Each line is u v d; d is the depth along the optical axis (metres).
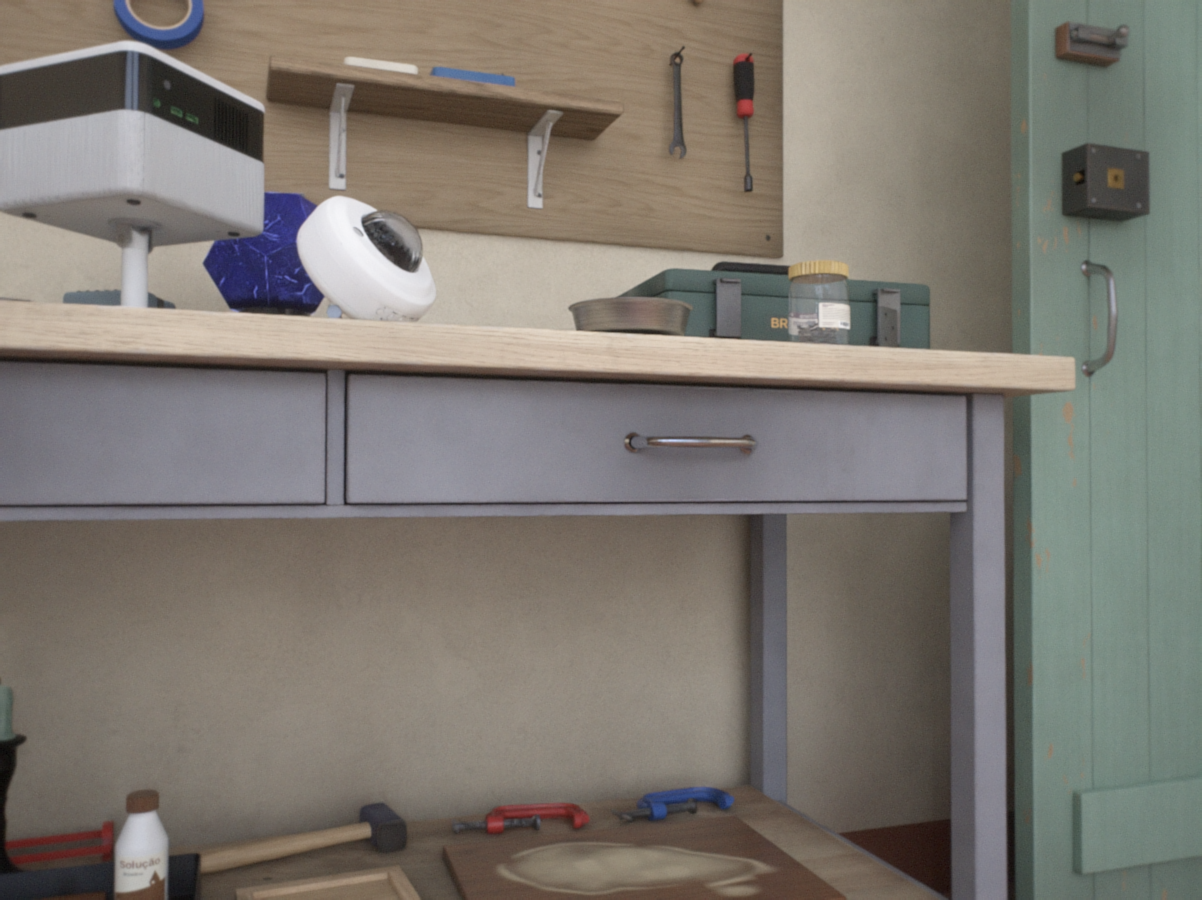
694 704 1.693
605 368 0.964
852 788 1.790
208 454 0.899
